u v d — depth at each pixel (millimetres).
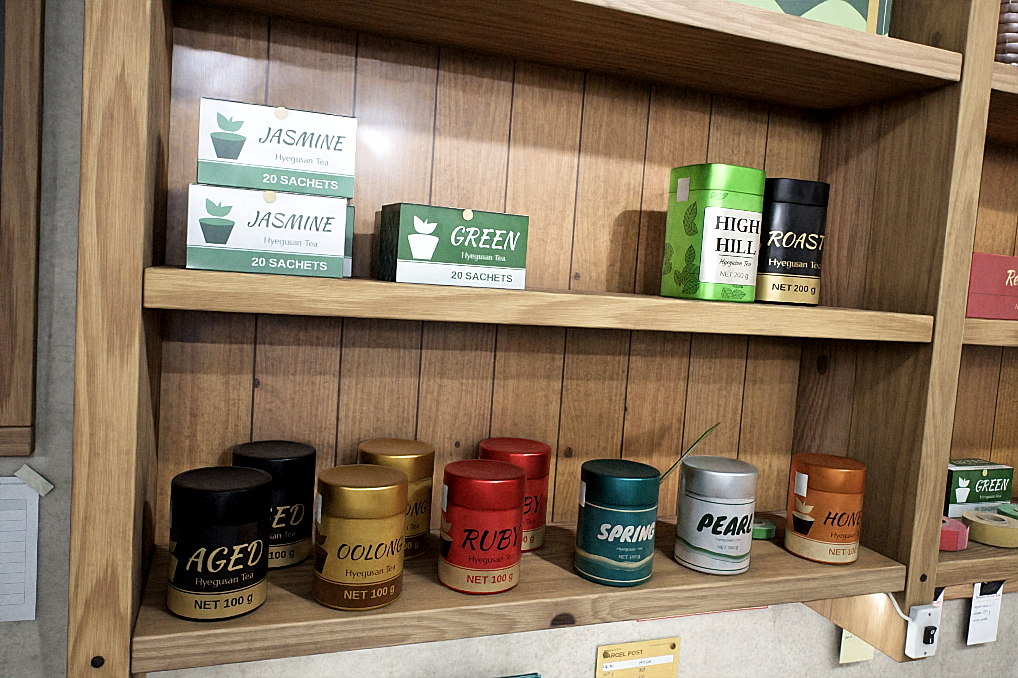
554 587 779
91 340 586
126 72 577
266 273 663
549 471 893
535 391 959
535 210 937
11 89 729
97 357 588
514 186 925
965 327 911
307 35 826
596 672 1039
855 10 915
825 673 1189
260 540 677
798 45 791
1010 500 1259
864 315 855
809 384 1080
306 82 831
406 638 702
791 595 856
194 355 817
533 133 927
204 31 791
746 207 849
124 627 613
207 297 615
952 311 896
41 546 794
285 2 761
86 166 574
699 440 861
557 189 944
